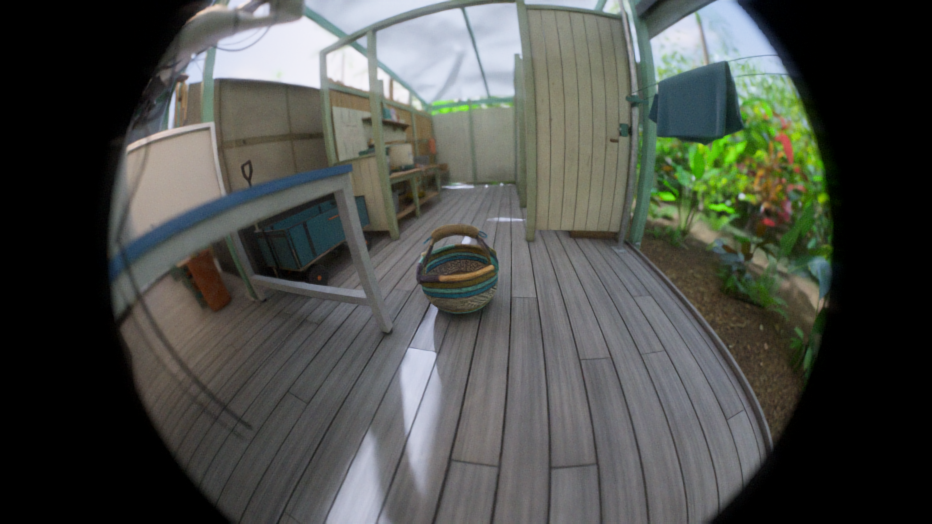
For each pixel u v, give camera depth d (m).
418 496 0.316
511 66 2.763
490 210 2.742
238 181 1.006
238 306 1.023
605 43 0.947
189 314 0.803
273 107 1.161
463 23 1.745
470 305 0.895
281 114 1.267
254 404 0.450
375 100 1.433
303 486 0.255
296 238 1.027
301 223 1.060
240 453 0.240
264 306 1.052
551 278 1.239
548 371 0.681
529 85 1.226
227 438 0.257
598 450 0.380
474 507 0.291
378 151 1.634
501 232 1.994
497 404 0.587
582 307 0.972
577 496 0.274
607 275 1.196
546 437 0.460
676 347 0.613
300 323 0.942
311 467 0.324
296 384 0.599
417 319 0.998
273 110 1.171
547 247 1.632
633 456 0.322
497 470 0.388
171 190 0.394
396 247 1.839
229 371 0.538
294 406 0.508
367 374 0.698
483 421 0.535
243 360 0.628
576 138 1.350
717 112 0.347
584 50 1.022
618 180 1.409
